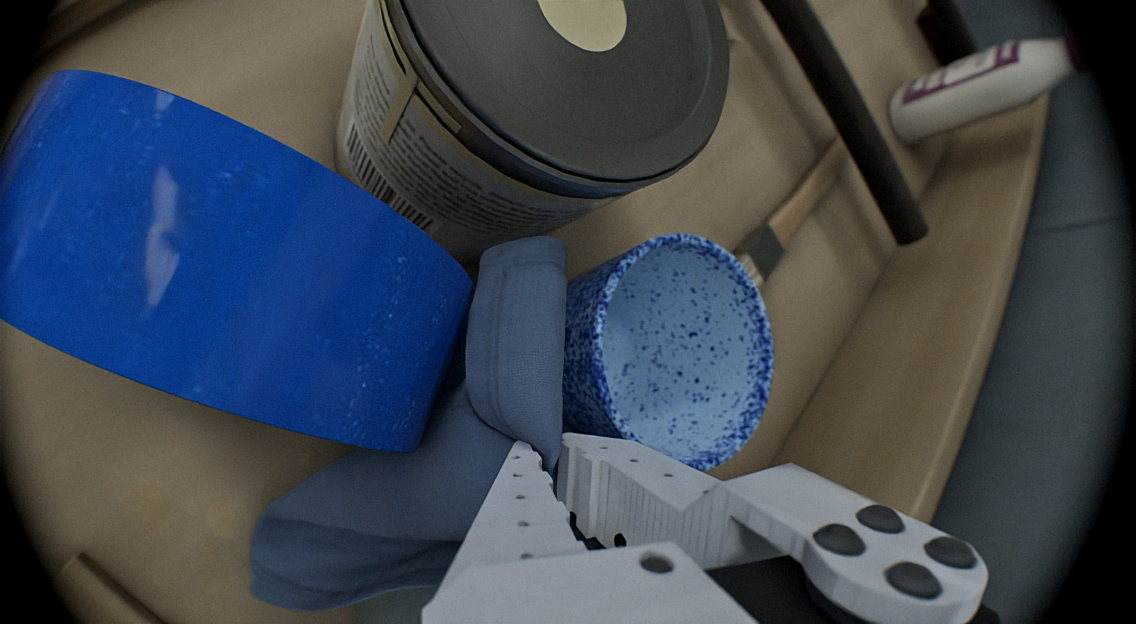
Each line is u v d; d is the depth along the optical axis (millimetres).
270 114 207
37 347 158
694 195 321
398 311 109
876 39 477
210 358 81
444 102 117
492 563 59
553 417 114
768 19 386
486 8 124
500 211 157
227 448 186
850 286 394
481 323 133
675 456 185
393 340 109
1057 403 251
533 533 78
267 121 206
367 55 140
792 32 331
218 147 84
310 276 92
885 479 260
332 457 205
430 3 111
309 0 219
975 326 301
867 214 420
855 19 460
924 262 390
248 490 188
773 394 336
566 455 119
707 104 151
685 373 236
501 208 154
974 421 283
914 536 61
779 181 365
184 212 81
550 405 115
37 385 156
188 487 178
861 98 340
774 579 64
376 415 108
